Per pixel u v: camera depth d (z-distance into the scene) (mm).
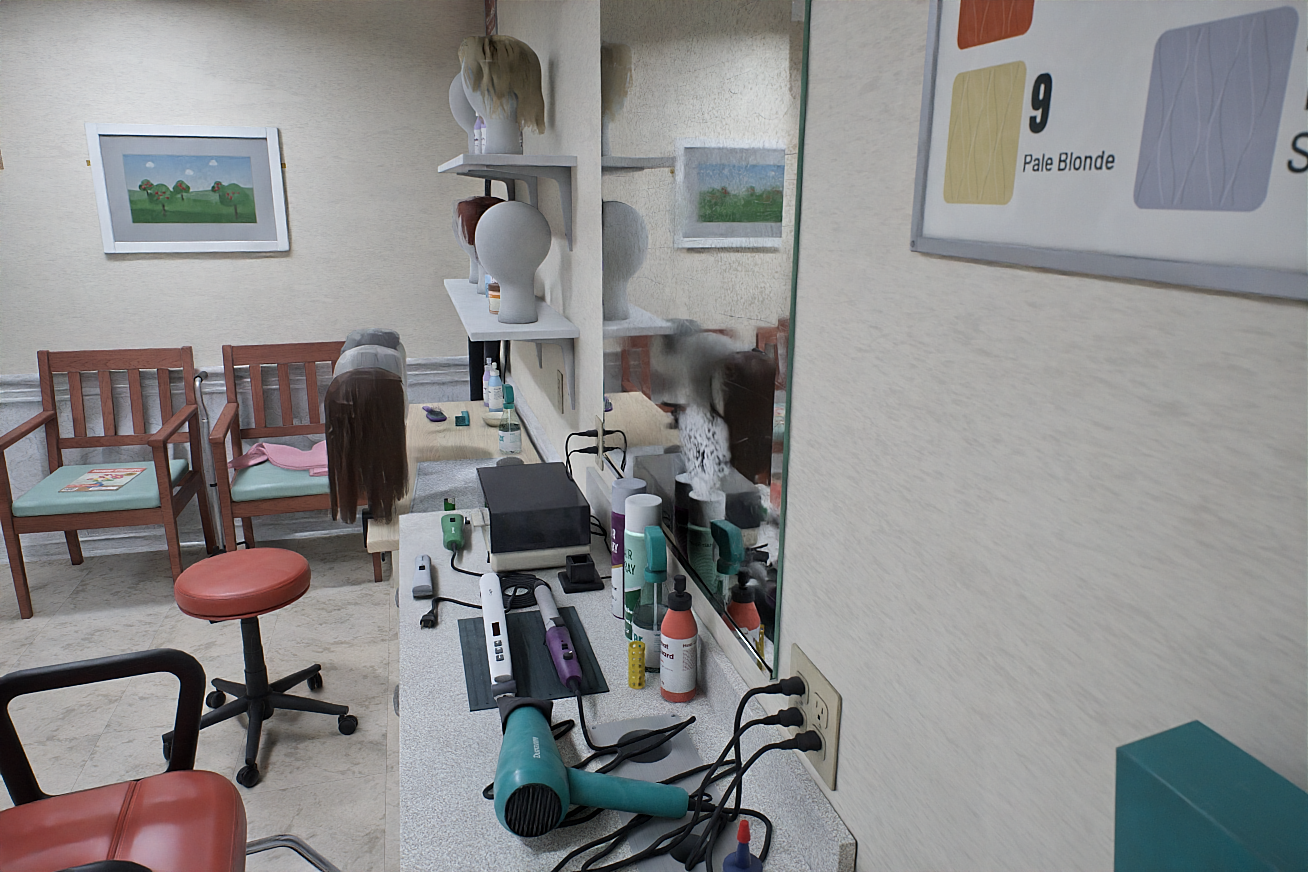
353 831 2229
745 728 971
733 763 1127
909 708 775
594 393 2021
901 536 769
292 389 3928
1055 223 558
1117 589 533
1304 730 424
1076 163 538
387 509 2178
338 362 2423
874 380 797
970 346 657
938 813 740
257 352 3766
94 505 3246
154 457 3258
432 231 3919
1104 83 513
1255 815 383
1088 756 566
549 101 2350
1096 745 558
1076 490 561
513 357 3545
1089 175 528
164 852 1355
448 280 3227
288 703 2590
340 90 3679
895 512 776
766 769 1061
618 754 1133
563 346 2223
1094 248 528
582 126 1959
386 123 3758
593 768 1118
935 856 749
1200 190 456
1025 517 610
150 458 3843
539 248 2160
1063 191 550
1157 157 480
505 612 1518
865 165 788
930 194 687
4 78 3361
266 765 2480
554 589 1616
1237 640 456
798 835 979
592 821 1024
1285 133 410
